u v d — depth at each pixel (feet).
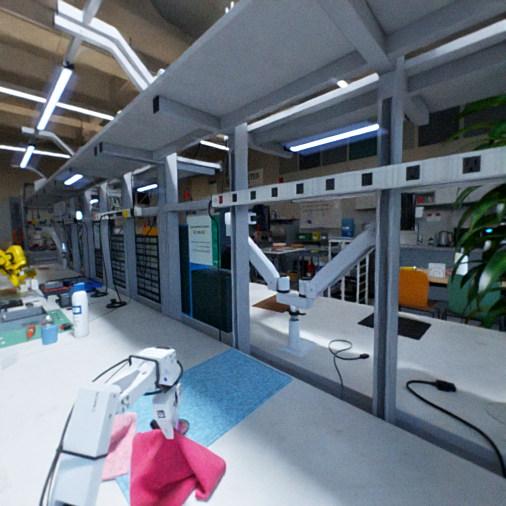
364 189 2.093
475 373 2.889
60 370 3.153
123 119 3.161
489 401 2.438
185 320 4.974
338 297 12.700
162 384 1.677
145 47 14.767
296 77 2.346
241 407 2.414
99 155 4.174
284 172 22.933
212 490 1.677
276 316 4.835
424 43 1.735
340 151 19.206
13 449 2.028
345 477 1.742
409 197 3.037
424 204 14.872
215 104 2.828
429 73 2.168
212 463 1.737
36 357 3.490
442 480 1.707
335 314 4.868
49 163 27.048
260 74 2.286
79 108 13.694
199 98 2.688
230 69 2.202
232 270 3.554
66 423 1.171
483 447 1.956
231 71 2.231
